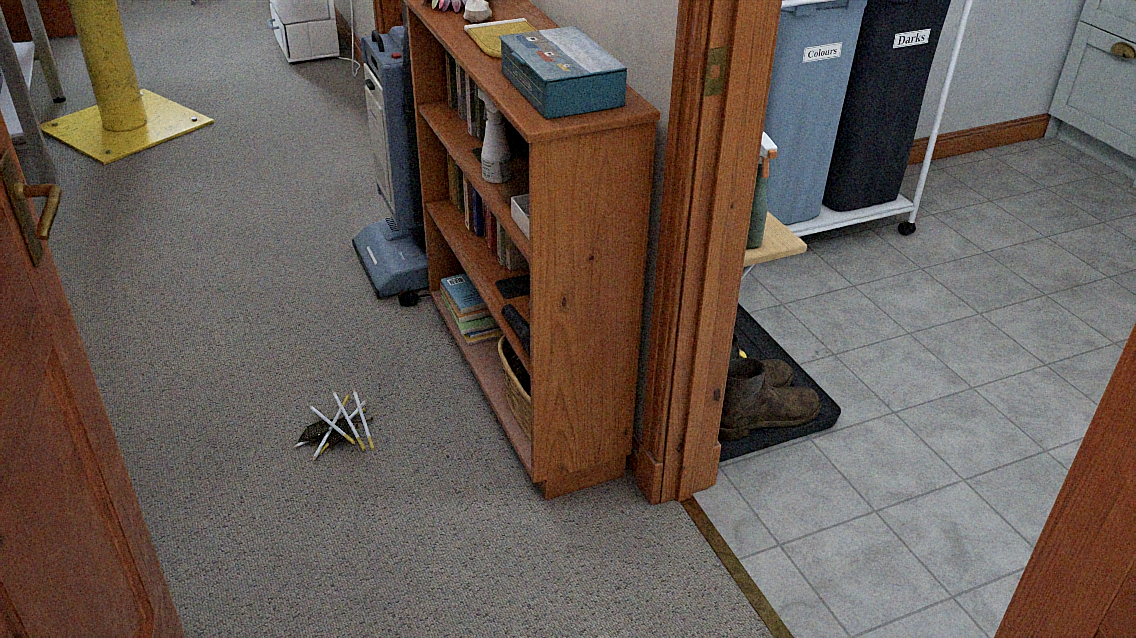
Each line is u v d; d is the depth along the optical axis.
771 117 2.664
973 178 3.435
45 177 3.161
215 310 2.706
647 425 2.074
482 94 1.954
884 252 3.026
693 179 1.685
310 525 2.087
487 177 2.020
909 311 2.773
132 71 3.502
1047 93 3.616
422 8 2.082
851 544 2.076
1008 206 3.278
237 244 2.984
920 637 1.892
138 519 1.602
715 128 1.636
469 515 2.119
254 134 3.595
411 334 2.637
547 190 1.693
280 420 2.351
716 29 1.528
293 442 2.290
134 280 2.816
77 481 1.357
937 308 2.788
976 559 2.051
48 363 1.289
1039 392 2.496
